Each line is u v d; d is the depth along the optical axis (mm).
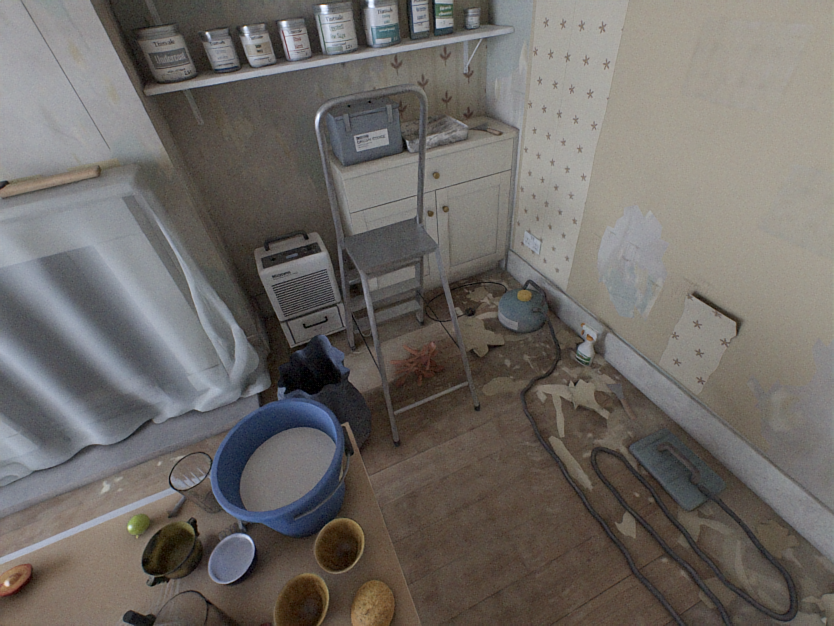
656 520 1397
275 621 616
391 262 1386
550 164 1877
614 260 1708
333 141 1858
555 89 1692
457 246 2303
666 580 1265
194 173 1834
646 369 1723
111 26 1307
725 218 1227
